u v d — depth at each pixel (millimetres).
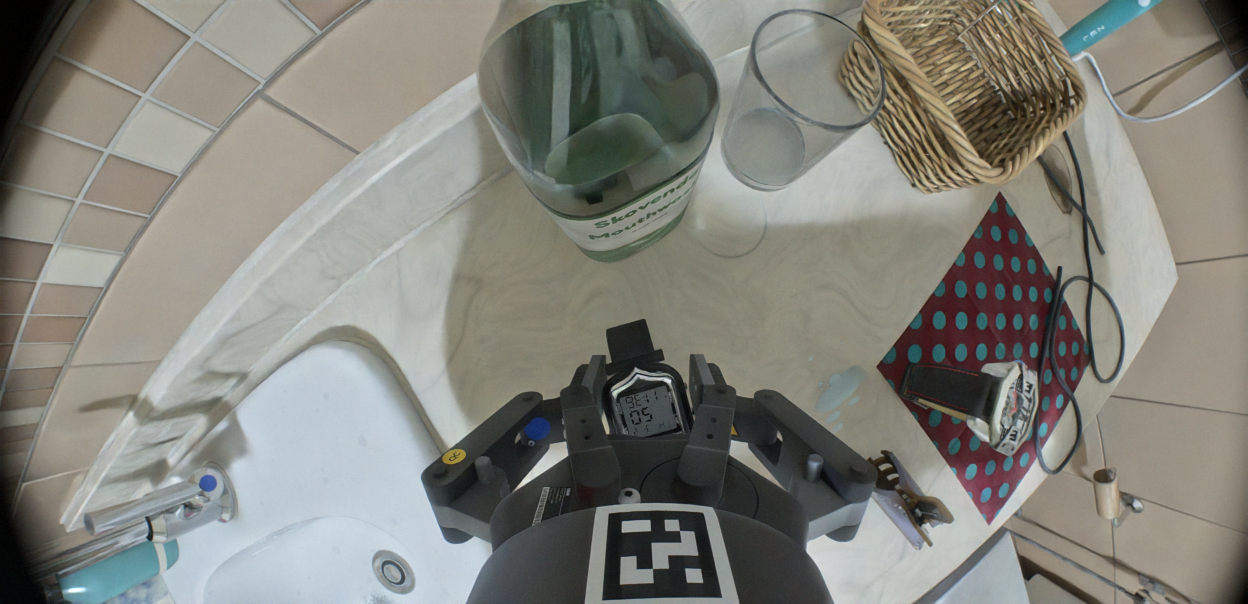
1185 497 249
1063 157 232
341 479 202
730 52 231
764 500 82
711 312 228
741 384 226
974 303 227
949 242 229
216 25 62
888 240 229
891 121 207
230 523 200
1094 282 223
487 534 83
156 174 81
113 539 102
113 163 63
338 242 184
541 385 226
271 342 218
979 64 236
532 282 229
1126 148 234
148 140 70
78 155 50
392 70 128
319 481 202
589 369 161
